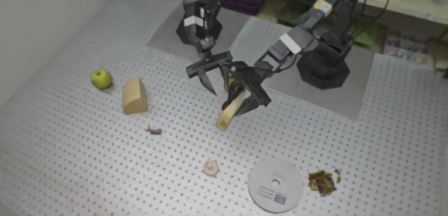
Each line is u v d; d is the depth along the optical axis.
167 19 1.347
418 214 0.851
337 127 1.020
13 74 1.126
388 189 0.895
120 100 1.122
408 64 1.162
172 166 0.967
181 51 1.231
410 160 0.943
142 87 1.082
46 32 1.193
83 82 1.180
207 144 1.005
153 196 0.914
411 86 1.103
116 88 1.155
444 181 0.886
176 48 1.242
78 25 1.332
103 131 1.050
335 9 2.189
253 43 1.258
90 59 1.248
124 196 0.918
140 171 0.961
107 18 1.391
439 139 0.979
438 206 0.861
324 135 1.005
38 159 1.000
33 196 0.929
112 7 1.435
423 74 1.132
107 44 1.299
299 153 0.973
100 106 1.111
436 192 0.884
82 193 0.928
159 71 1.194
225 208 0.886
